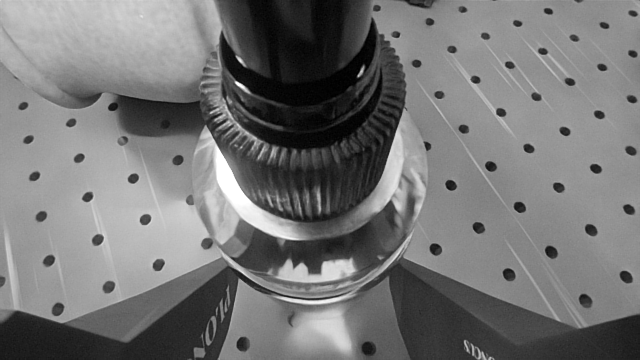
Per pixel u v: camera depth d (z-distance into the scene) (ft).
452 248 0.595
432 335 0.267
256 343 0.546
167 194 0.642
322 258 0.199
